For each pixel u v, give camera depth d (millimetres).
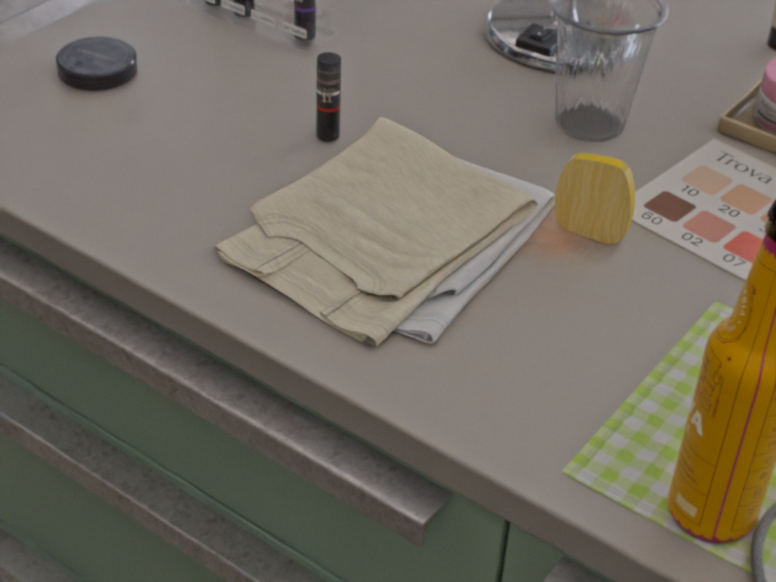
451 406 885
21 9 3149
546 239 1030
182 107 1156
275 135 1128
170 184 1067
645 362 927
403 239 997
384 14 1301
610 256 1018
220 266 989
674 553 797
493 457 851
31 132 1117
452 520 900
